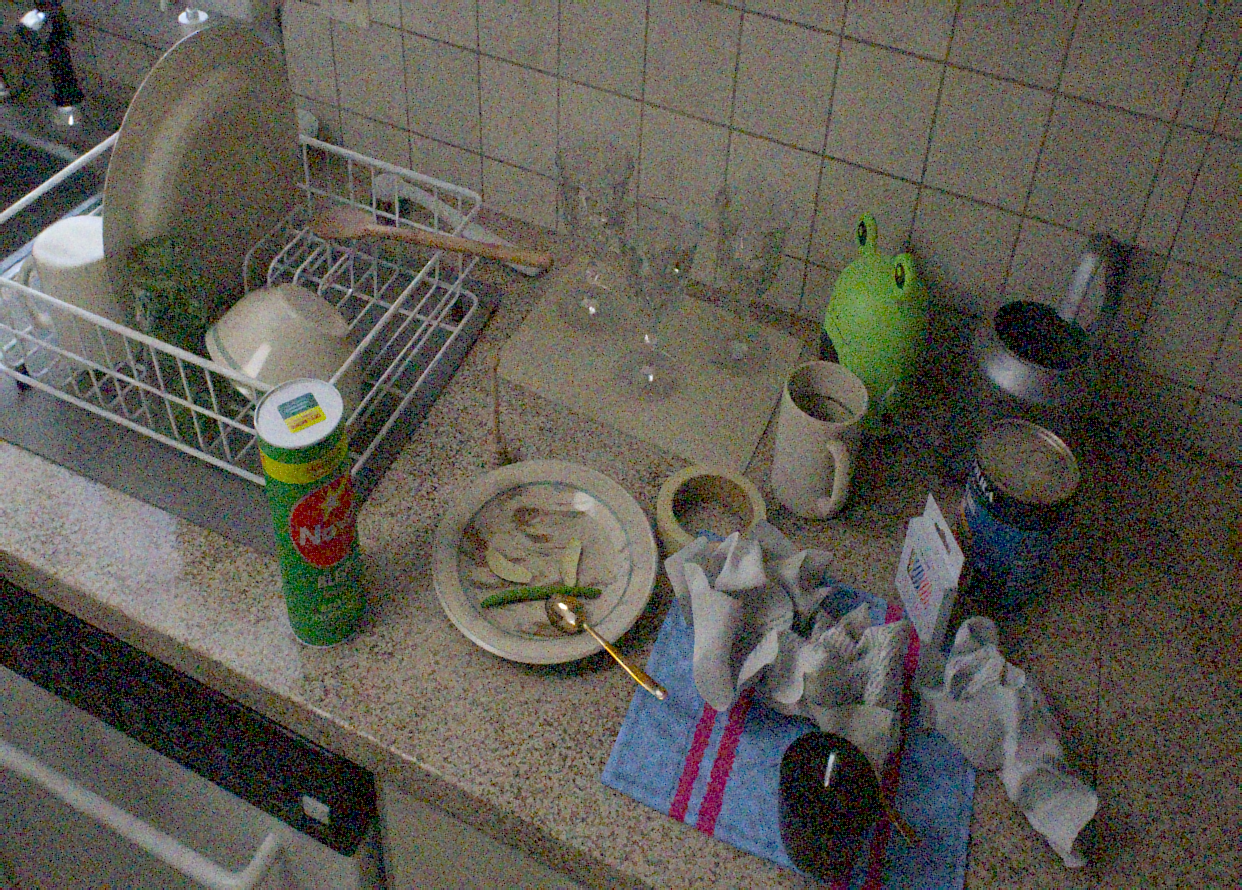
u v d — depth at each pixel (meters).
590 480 0.986
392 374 1.097
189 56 0.930
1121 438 1.110
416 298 1.188
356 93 1.334
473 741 0.816
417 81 1.287
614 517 0.963
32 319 0.963
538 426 1.064
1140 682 0.896
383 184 1.284
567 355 1.138
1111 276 1.050
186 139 0.932
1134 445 1.104
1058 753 0.789
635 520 0.955
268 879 1.030
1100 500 1.044
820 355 1.069
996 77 1.011
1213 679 0.903
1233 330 1.033
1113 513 1.033
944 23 1.007
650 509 0.996
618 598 0.901
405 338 1.139
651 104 1.173
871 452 1.070
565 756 0.812
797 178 1.144
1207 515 1.039
